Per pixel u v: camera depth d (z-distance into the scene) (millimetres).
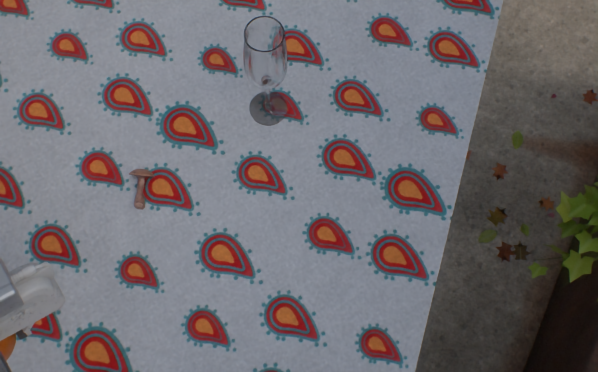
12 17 1206
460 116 1153
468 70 1181
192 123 1145
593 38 2043
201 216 1093
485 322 1773
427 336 1760
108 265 1067
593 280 1485
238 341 1032
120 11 1212
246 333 1035
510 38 2041
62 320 1039
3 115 1146
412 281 1063
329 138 1138
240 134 1139
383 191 1109
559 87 1990
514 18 2063
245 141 1135
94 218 1091
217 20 1208
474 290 1799
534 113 1963
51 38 1194
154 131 1139
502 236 1846
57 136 1135
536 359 1637
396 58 1187
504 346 1754
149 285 1057
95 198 1101
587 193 1389
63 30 1199
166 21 1206
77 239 1080
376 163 1125
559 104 1973
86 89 1163
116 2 1218
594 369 1297
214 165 1121
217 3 1219
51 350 1025
